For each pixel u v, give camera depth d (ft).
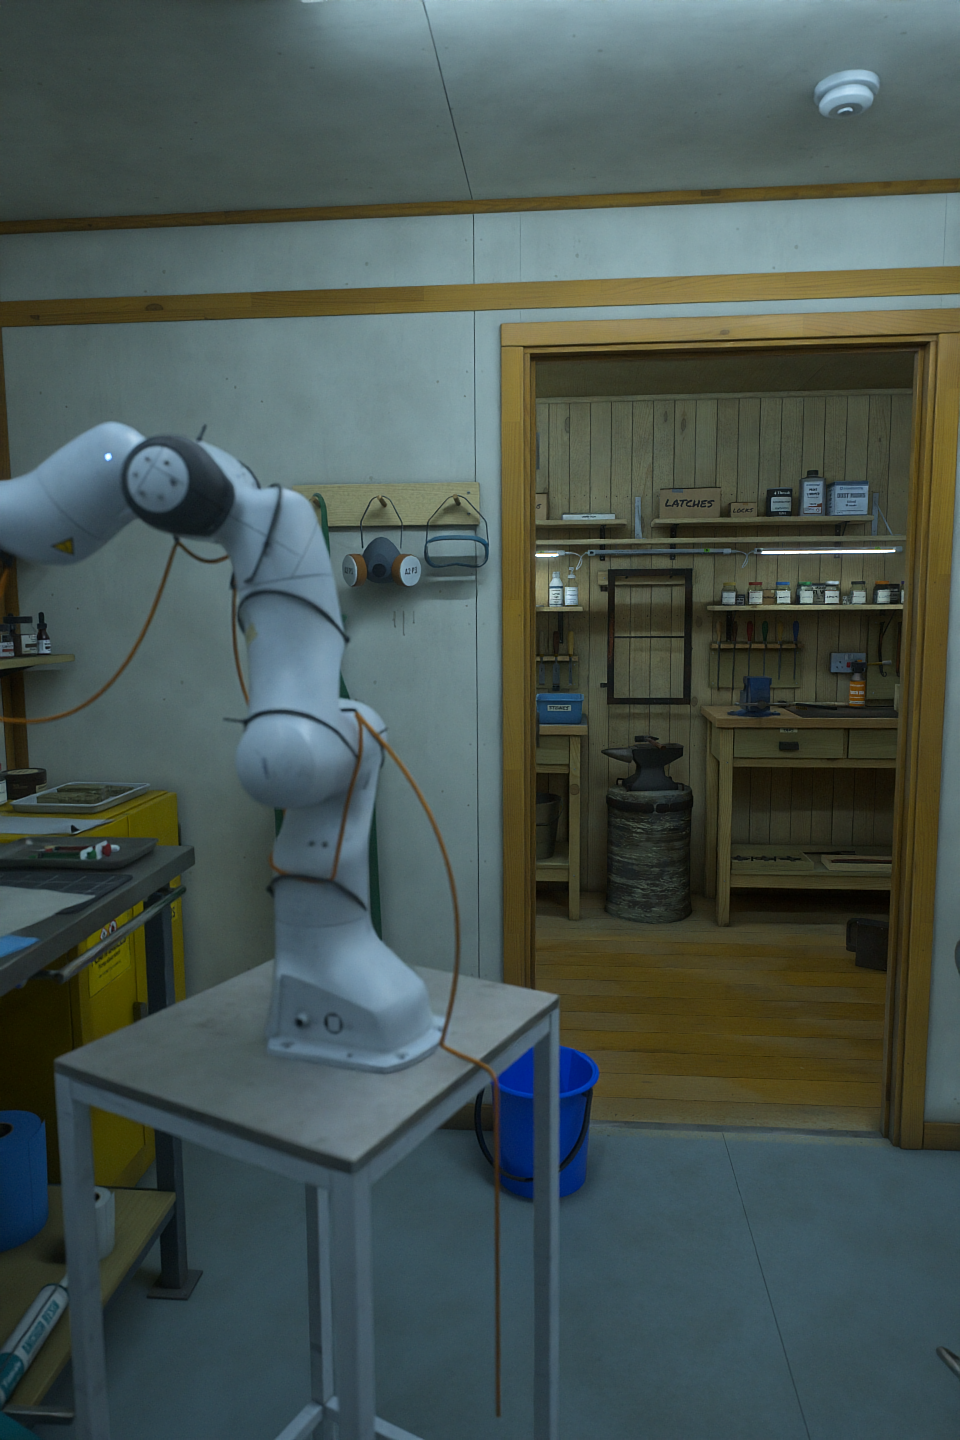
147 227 7.812
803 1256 6.789
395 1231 7.091
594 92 5.943
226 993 4.201
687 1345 5.979
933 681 7.637
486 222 7.580
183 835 8.409
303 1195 7.534
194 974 8.554
